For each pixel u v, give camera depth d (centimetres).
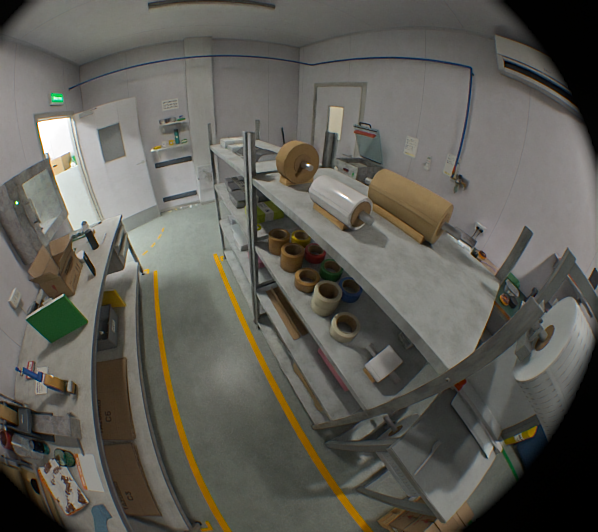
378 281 38.9
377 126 197.9
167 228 293.8
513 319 11.1
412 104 143.0
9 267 59.6
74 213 222.7
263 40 217.1
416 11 54.0
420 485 17.9
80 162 189.5
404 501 22.9
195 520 39.6
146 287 200.8
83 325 75.8
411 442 32.2
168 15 99.4
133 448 64.7
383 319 71.7
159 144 269.3
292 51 247.2
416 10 52.6
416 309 32.4
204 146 293.6
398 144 182.0
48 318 58.7
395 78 143.6
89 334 72.6
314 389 84.2
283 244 99.5
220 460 82.3
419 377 117.3
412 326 29.6
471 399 34.7
